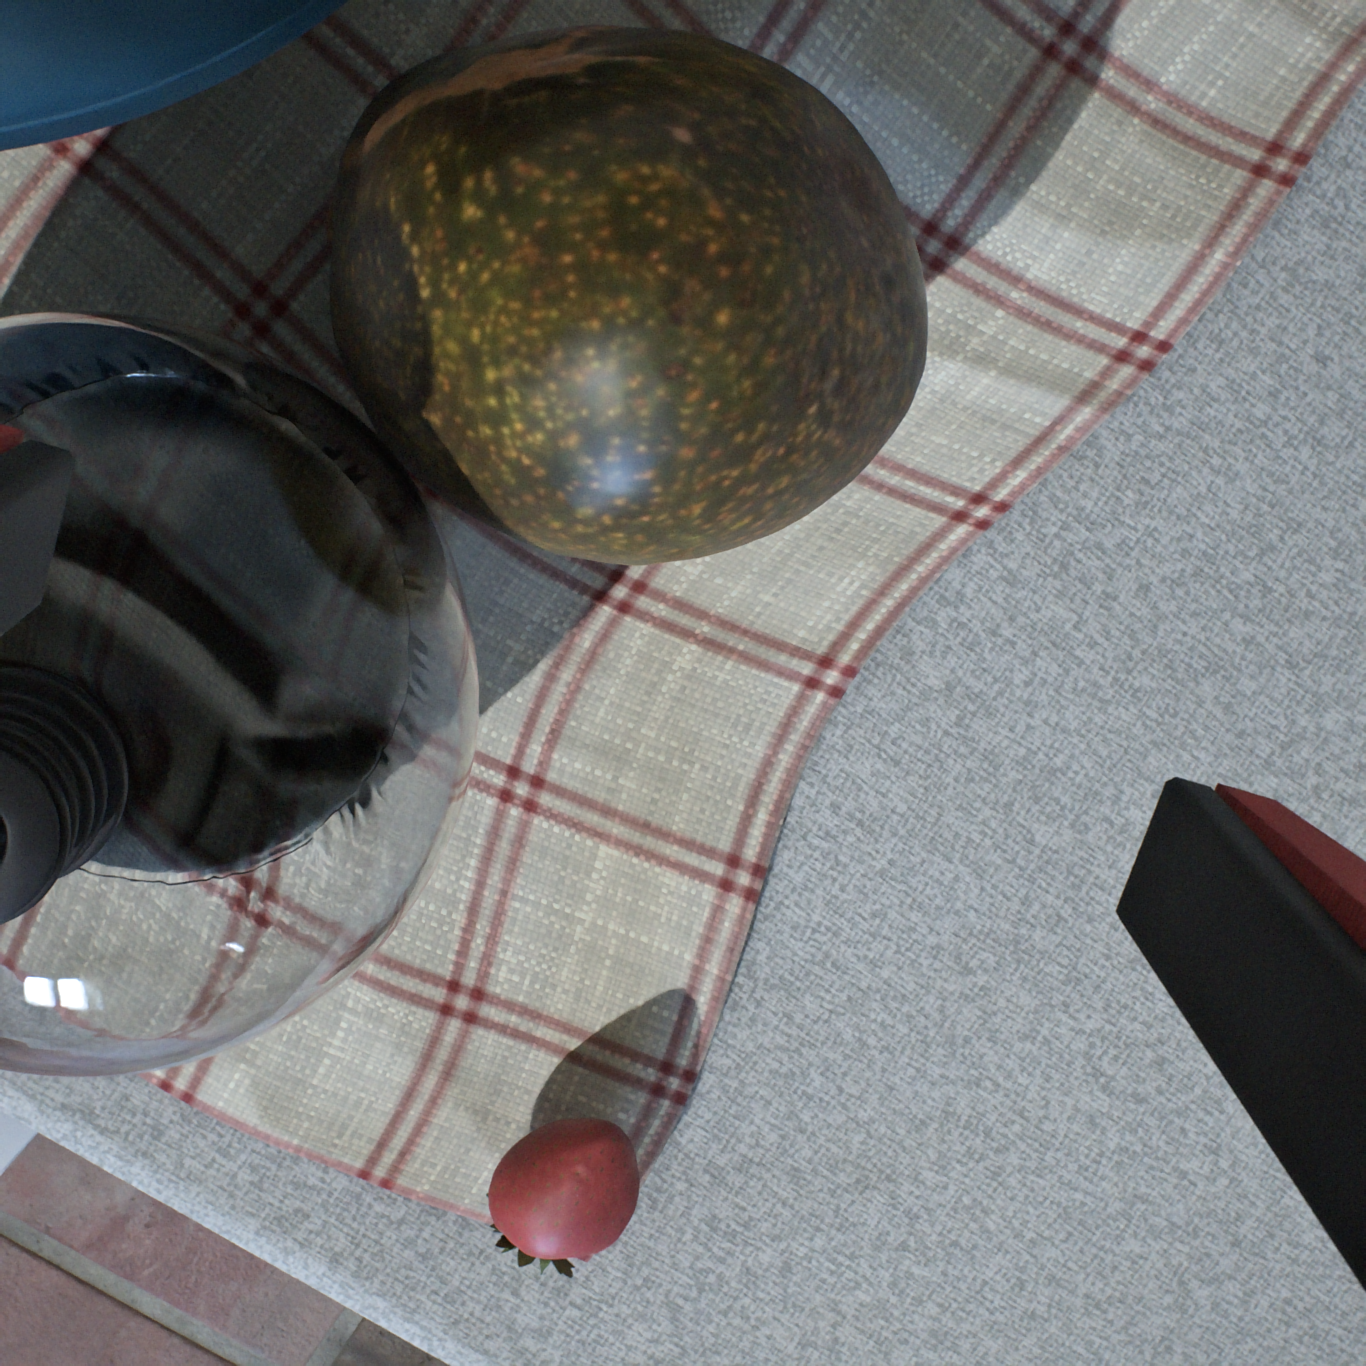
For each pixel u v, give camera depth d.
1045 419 0.341
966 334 0.338
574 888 0.349
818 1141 0.362
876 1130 0.363
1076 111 0.333
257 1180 0.356
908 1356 0.371
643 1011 0.353
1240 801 0.077
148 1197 1.274
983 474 0.342
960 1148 0.364
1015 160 0.332
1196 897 0.073
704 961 0.352
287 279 0.328
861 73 0.328
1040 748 0.353
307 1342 1.298
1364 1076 0.057
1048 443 0.342
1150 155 0.335
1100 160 0.334
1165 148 0.335
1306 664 0.354
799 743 0.347
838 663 0.345
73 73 0.258
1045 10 0.330
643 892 0.350
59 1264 1.278
